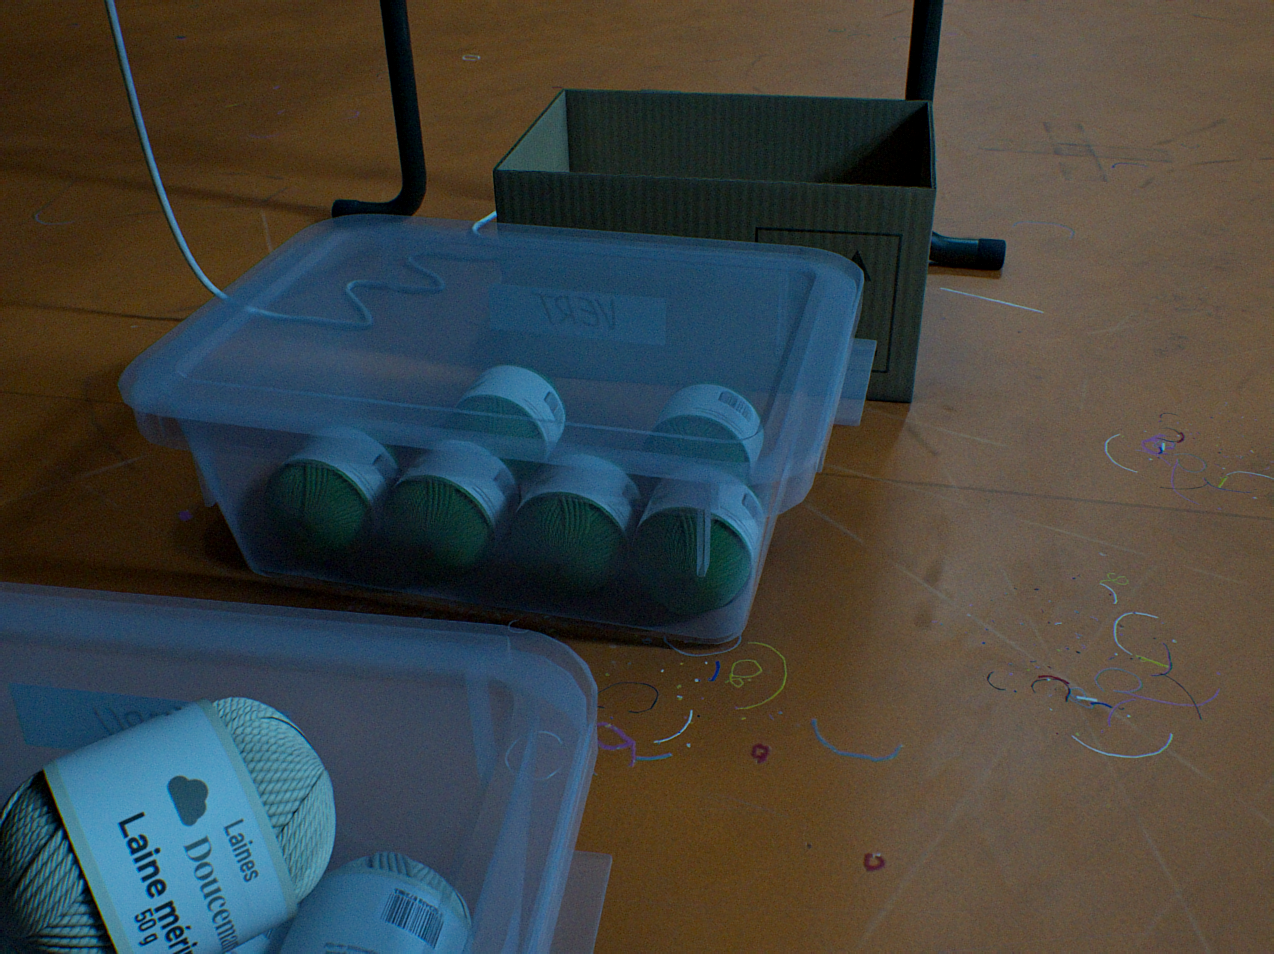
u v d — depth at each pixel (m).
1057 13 2.017
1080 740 0.627
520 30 1.985
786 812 0.591
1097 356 0.983
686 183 0.860
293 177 1.396
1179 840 0.570
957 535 0.780
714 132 1.054
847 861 0.566
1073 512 0.799
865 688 0.663
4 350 1.038
